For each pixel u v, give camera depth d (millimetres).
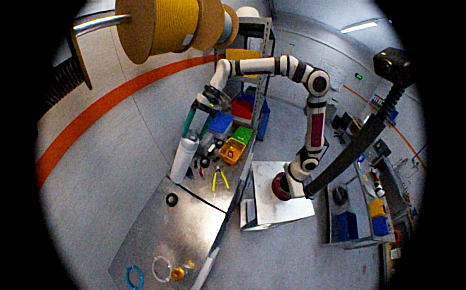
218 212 534
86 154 176
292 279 764
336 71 2050
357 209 1171
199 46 378
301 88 3101
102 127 223
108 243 249
